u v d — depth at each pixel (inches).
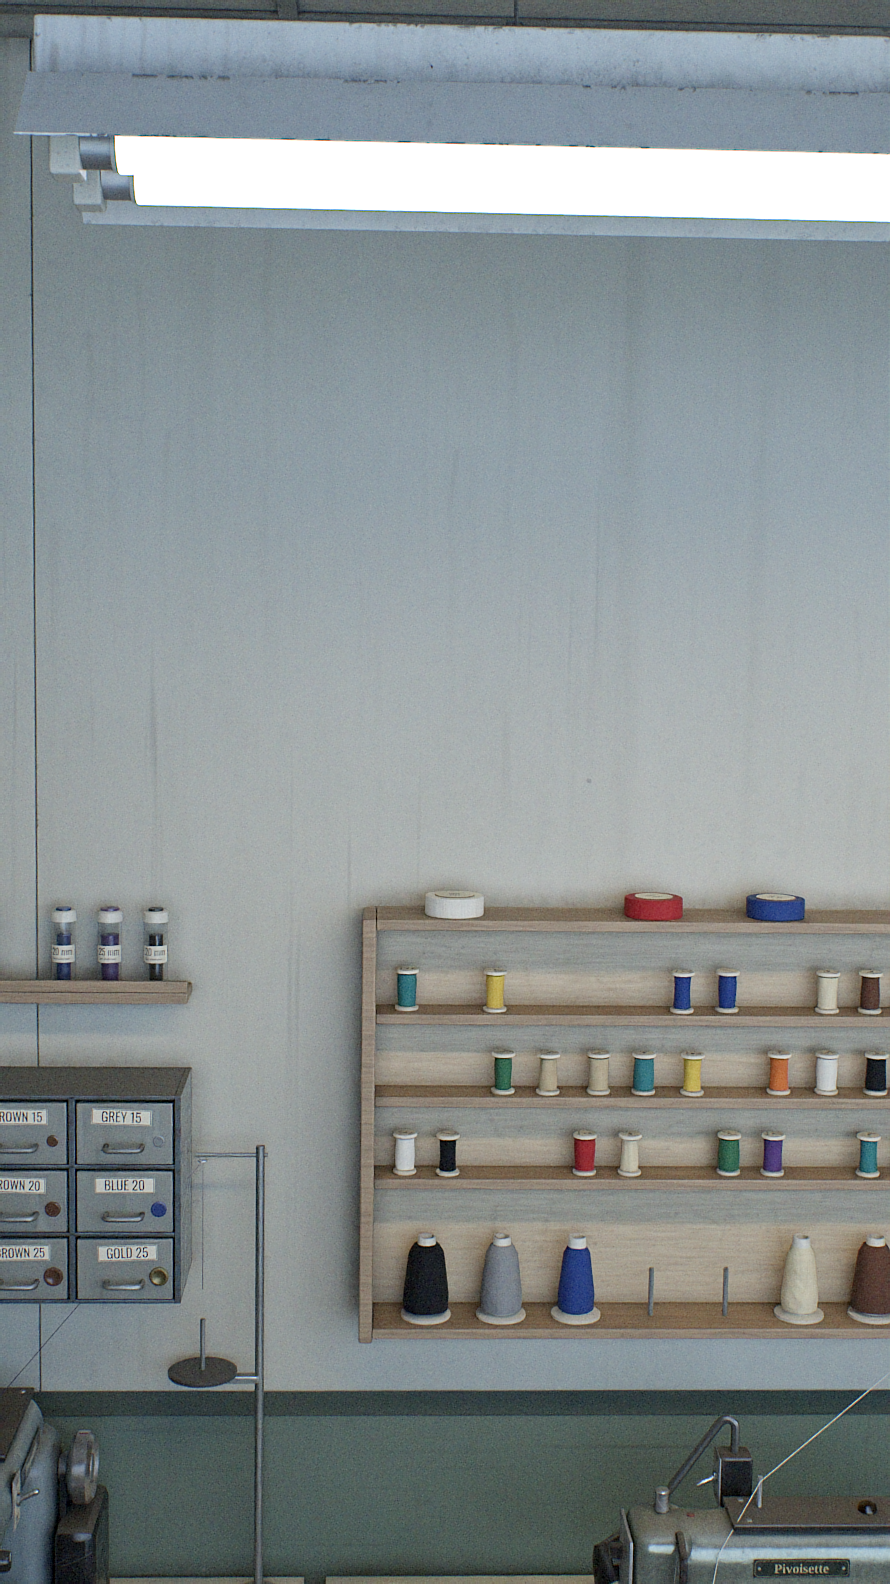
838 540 98.98
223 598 98.07
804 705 99.79
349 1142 101.25
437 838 99.77
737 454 98.32
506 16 91.30
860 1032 101.18
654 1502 94.13
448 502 98.01
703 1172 100.41
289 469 97.53
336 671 98.67
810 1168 101.39
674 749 99.77
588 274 97.11
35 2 90.02
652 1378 103.22
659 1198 101.68
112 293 96.30
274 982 100.21
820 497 98.71
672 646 99.21
